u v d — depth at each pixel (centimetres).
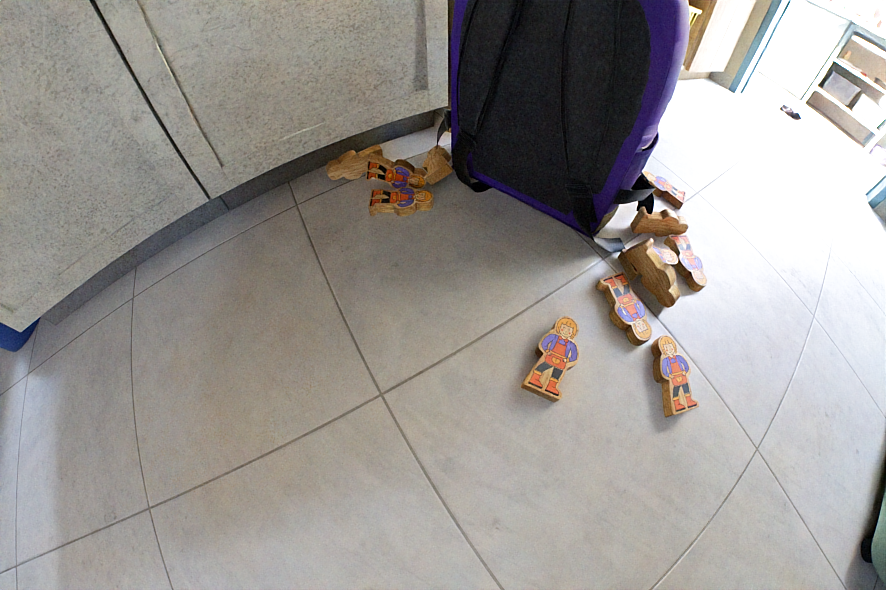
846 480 23.5
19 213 21.7
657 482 29.5
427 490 30.6
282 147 46.3
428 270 46.2
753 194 60.6
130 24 19.2
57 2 12.0
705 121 81.8
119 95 23.9
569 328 38.9
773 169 70.0
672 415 32.7
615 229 51.1
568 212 47.6
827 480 24.5
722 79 110.7
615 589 23.2
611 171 38.0
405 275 45.7
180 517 25.9
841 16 84.5
